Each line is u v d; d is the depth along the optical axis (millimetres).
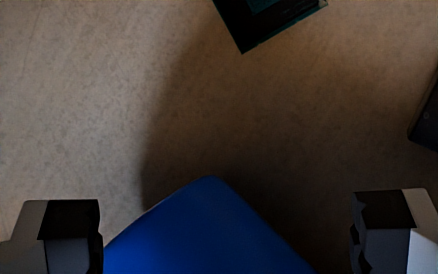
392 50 313
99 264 175
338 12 316
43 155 361
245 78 330
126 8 339
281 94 327
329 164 327
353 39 316
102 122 350
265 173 334
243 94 331
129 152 349
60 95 354
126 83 344
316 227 332
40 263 159
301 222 334
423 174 317
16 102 360
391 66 314
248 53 328
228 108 334
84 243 159
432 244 154
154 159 347
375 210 165
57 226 162
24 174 365
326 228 331
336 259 332
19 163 364
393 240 160
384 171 321
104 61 346
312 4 314
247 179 337
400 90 314
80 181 358
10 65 358
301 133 328
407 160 318
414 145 316
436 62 309
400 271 163
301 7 315
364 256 162
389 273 164
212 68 333
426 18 308
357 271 171
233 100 333
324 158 327
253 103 331
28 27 352
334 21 317
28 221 164
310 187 330
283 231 336
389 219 162
